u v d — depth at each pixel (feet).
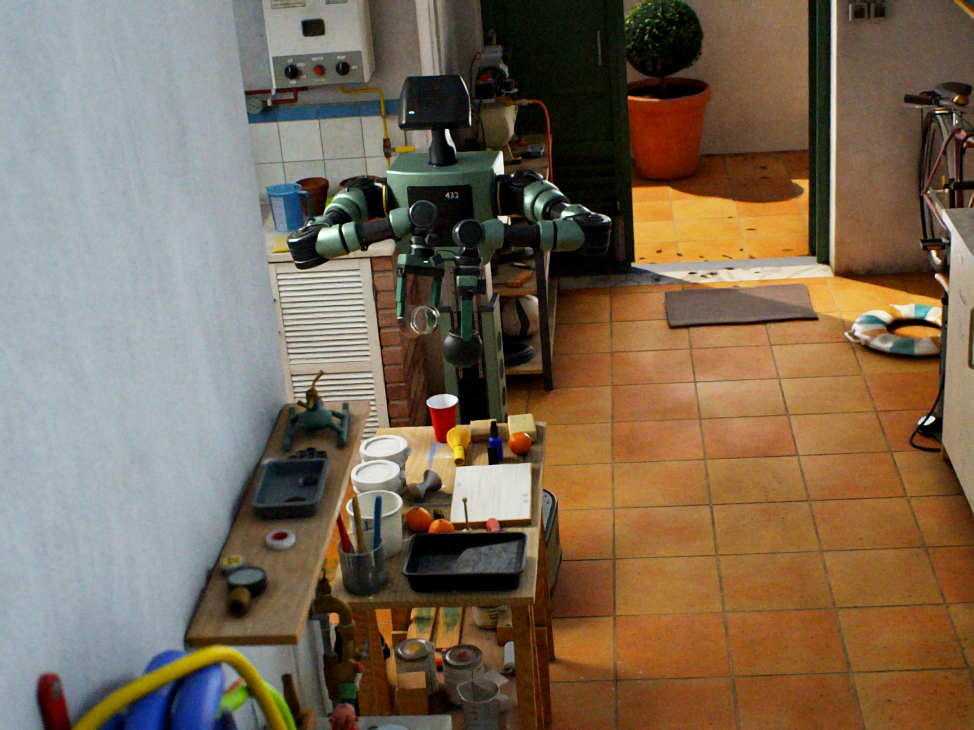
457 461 12.765
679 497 16.987
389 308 17.181
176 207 7.838
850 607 14.769
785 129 28.379
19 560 5.633
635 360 20.418
